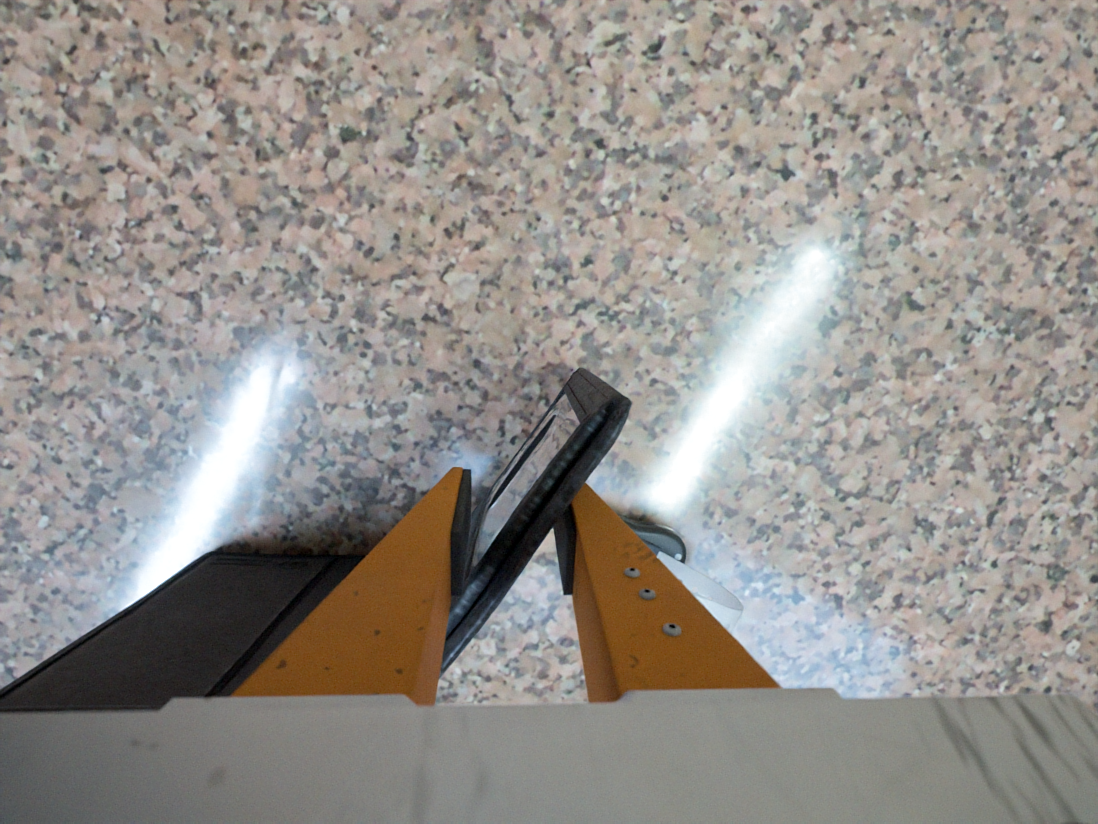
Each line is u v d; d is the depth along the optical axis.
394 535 0.106
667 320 0.216
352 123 0.204
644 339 0.217
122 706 0.128
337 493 0.222
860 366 0.221
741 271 0.215
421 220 0.209
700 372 0.219
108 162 0.204
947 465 0.227
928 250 0.215
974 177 0.212
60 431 0.216
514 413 0.219
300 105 0.203
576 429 0.121
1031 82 0.208
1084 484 0.229
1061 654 0.239
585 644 0.098
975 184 0.213
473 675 0.233
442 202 0.208
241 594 0.184
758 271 0.215
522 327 0.215
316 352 0.214
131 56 0.199
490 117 0.205
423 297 0.213
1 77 0.199
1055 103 0.210
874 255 0.215
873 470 0.226
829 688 0.068
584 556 0.102
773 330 0.218
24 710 0.126
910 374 0.221
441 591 0.098
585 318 0.215
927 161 0.211
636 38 0.203
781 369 0.220
